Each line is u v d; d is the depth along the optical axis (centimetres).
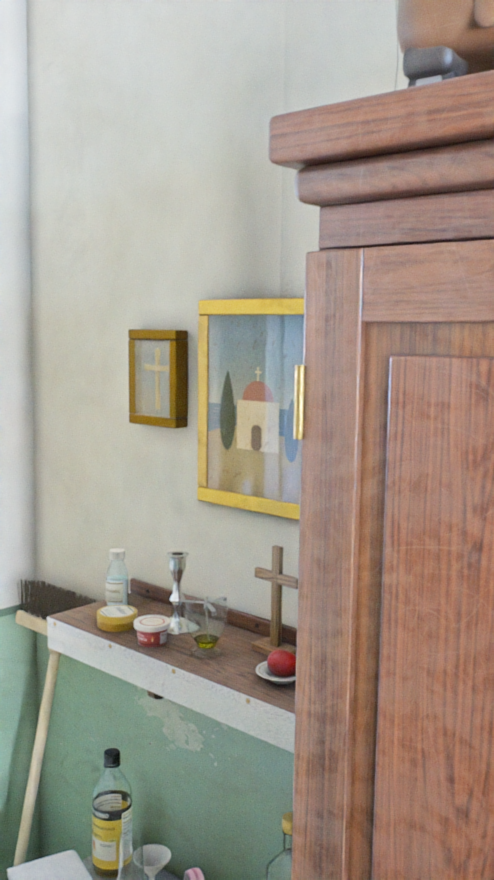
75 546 192.6
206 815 170.5
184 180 159.9
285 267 145.5
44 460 197.9
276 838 158.1
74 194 182.3
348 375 76.7
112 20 169.7
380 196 73.9
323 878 83.6
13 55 187.0
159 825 180.7
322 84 137.3
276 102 143.9
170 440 168.5
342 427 77.6
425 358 71.8
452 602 72.0
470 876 73.0
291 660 133.8
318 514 80.3
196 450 163.8
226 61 150.6
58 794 205.5
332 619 80.2
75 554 192.8
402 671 75.9
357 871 81.9
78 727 197.6
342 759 80.8
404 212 74.1
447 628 72.5
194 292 160.6
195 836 173.3
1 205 188.2
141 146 167.1
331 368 77.9
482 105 63.9
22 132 190.5
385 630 76.8
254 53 146.2
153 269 167.7
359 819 81.2
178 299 163.7
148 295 169.3
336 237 79.1
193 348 162.0
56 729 203.8
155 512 173.3
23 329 195.4
